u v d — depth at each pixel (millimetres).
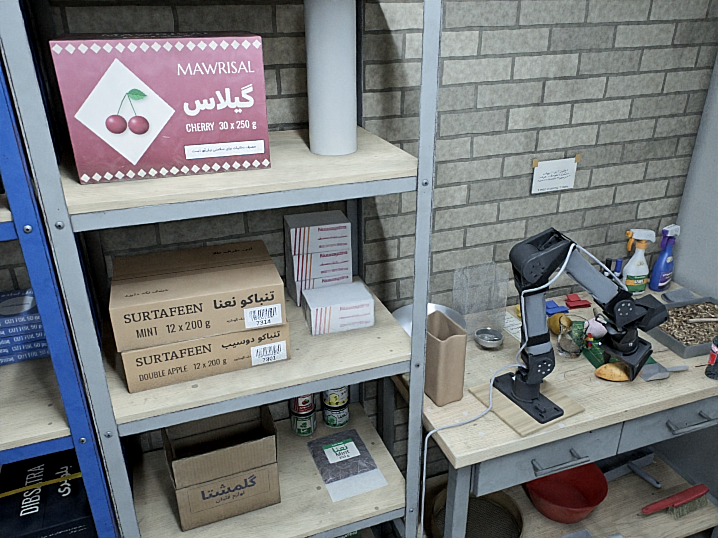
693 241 2011
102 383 1080
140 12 1256
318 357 1301
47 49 1208
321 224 1451
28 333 1276
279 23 1359
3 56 834
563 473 2053
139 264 1292
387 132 1557
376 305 1514
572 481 2039
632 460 2156
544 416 1396
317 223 1457
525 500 1993
